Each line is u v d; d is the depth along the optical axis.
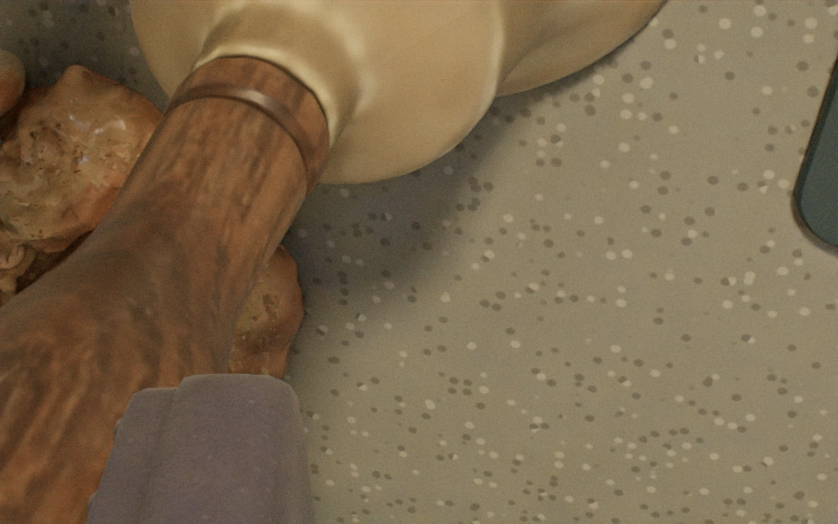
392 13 0.156
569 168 0.235
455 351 0.265
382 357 0.271
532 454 0.277
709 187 0.230
